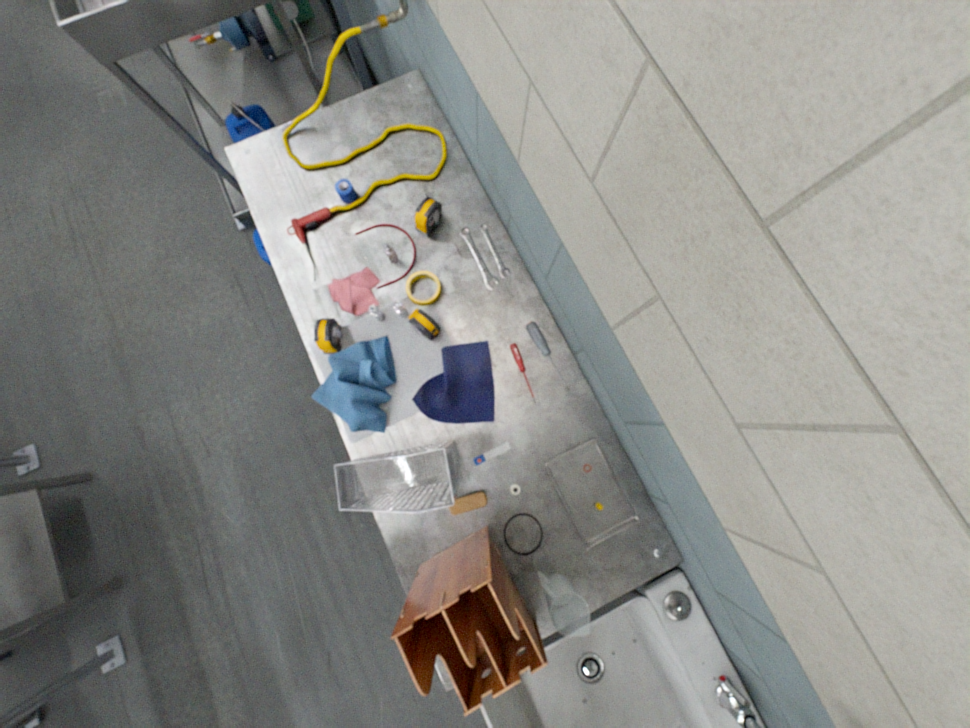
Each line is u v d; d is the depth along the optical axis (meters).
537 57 0.556
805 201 0.298
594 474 0.969
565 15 0.460
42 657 1.697
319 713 1.655
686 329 0.513
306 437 1.870
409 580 0.929
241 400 1.904
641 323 0.617
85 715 1.656
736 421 0.500
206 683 1.677
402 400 1.005
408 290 1.035
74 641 1.709
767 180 0.319
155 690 1.673
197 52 2.155
